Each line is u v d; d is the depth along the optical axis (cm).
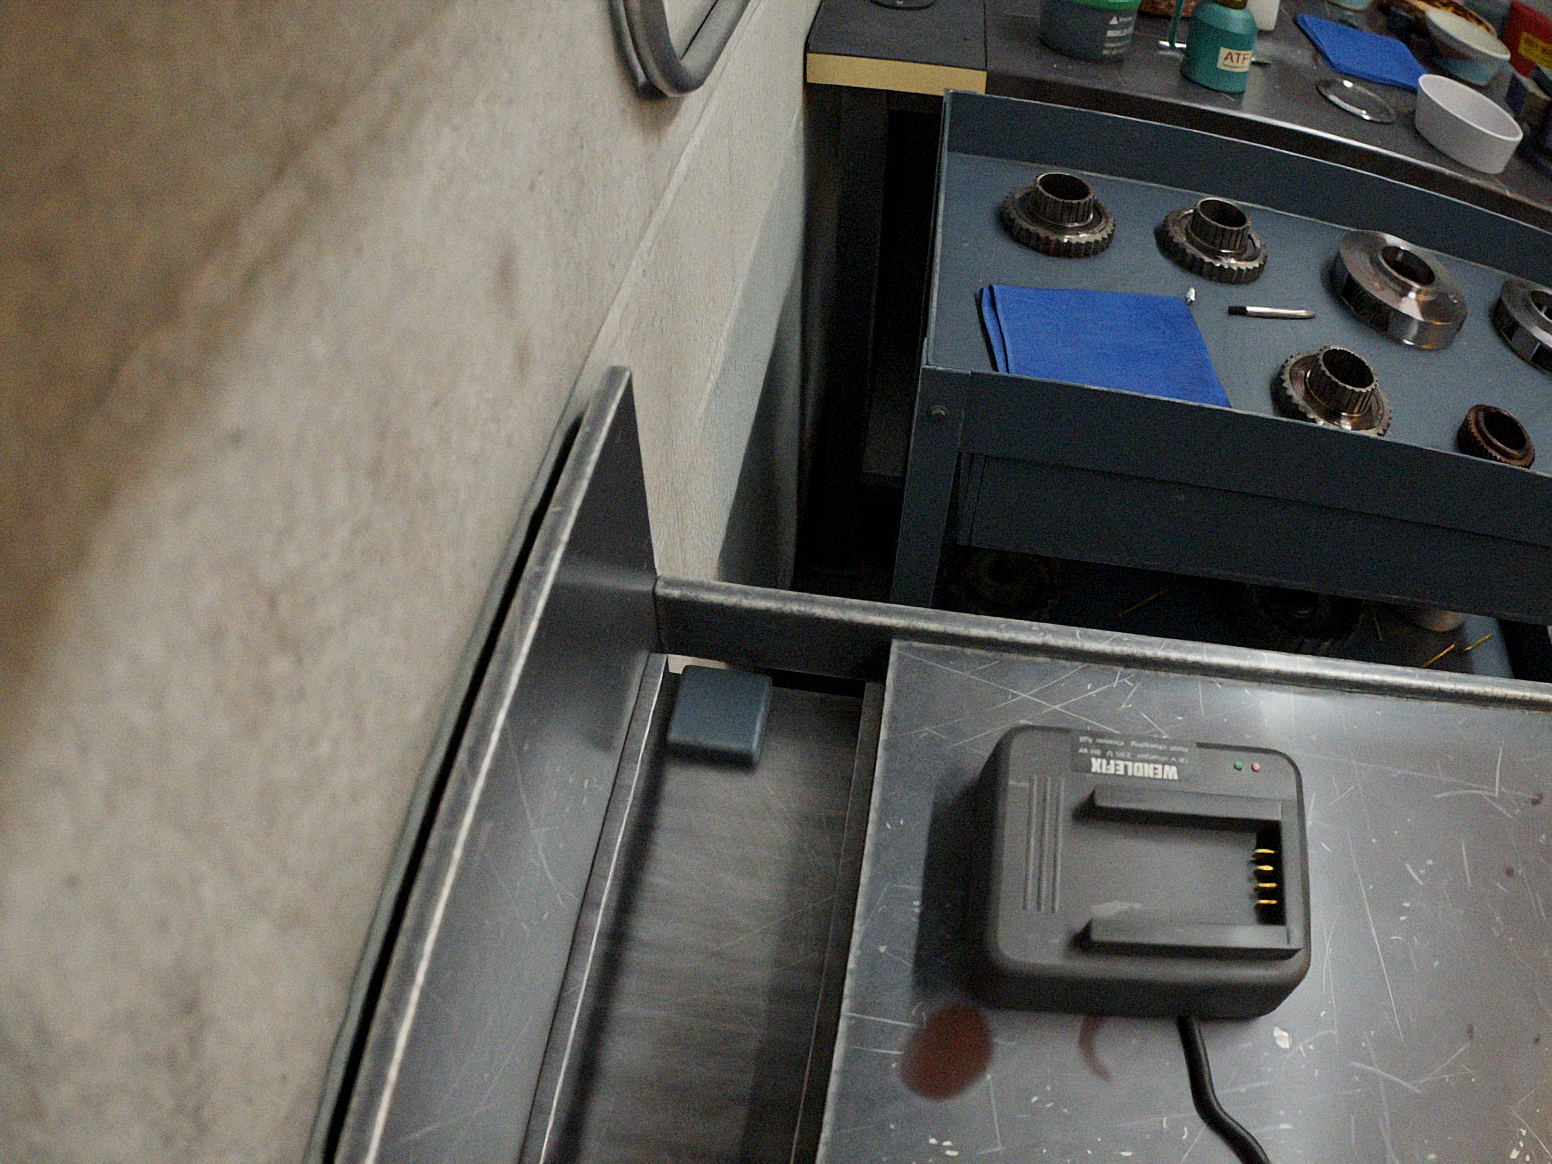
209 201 18.5
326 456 25.5
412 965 29.0
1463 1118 36.3
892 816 48.5
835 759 57.2
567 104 38.6
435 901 30.3
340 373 25.5
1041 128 95.4
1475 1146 35.2
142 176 16.1
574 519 40.1
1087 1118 39.0
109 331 16.2
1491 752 49.2
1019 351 79.4
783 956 50.2
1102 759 45.2
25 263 13.5
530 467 41.5
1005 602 103.4
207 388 19.8
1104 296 83.7
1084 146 95.9
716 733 56.5
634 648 52.9
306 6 19.9
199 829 21.0
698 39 53.4
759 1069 46.5
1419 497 68.0
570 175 40.6
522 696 36.2
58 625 15.8
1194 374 77.9
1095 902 41.0
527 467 41.2
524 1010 39.5
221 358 20.1
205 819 21.2
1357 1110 37.7
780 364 118.6
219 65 17.5
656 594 55.4
